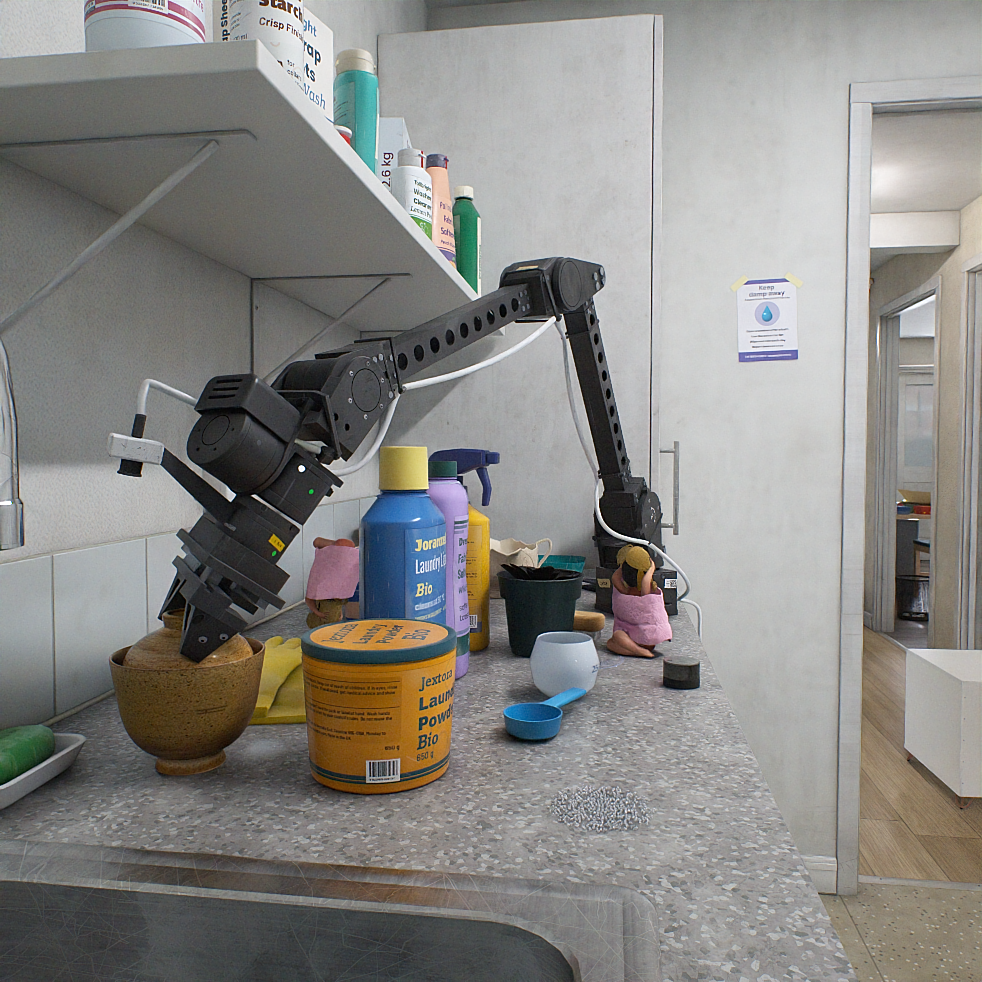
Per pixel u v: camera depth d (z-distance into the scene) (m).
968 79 2.014
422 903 0.438
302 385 0.673
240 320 1.120
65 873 0.469
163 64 0.532
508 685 0.858
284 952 0.443
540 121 1.704
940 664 2.829
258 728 0.723
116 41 0.553
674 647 1.026
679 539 2.173
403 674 0.577
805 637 2.135
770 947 0.403
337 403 0.645
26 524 0.714
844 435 2.092
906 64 2.047
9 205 0.691
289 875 0.466
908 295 4.711
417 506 0.749
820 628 2.129
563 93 1.695
